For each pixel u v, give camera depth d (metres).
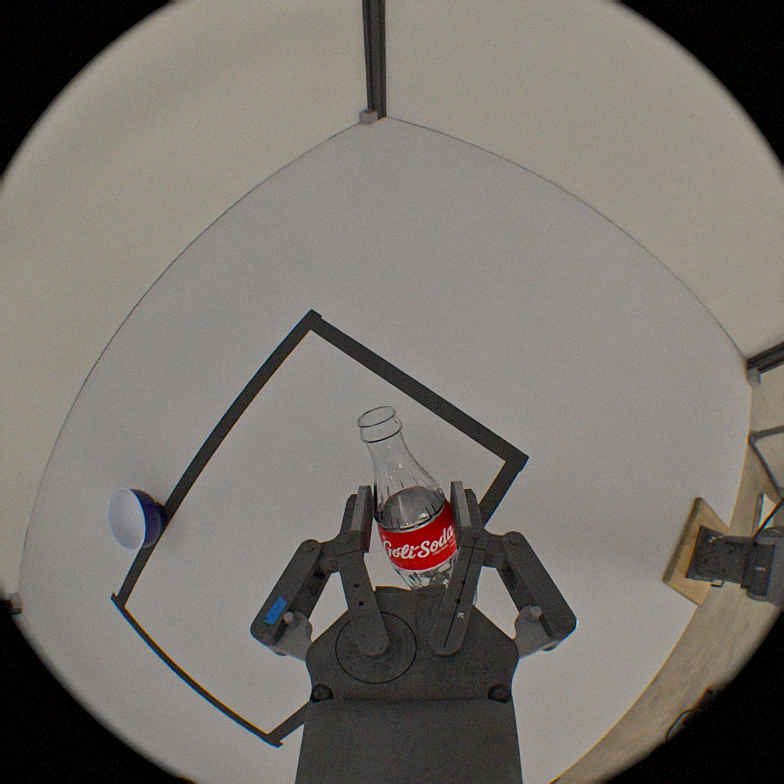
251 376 0.309
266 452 0.286
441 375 0.310
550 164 0.383
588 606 0.235
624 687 0.187
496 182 0.406
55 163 0.109
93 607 0.208
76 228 0.186
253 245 0.363
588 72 0.198
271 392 0.304
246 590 0.244
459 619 0.087
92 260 0.233
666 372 0.315
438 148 0.433
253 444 0.288
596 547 0.256
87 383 0.305
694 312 0.348
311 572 0.120
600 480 0.277
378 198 0.386
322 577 0.133
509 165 0.424
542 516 0.268
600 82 0.201
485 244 0.362
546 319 0.331
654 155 0.239
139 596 0.227
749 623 0.573
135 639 0.204
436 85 0.356
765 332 0.256
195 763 0.129
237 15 0.132
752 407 0.840
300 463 0.284
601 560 0.251
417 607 0.100
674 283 0.363
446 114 0.407
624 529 0.259
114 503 0.218
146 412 0.295
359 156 0.423
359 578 0.110
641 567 0.243
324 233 0.366
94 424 0.288
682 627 0.205
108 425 0.288
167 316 0.333
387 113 0.465
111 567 0.233
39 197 0.115
